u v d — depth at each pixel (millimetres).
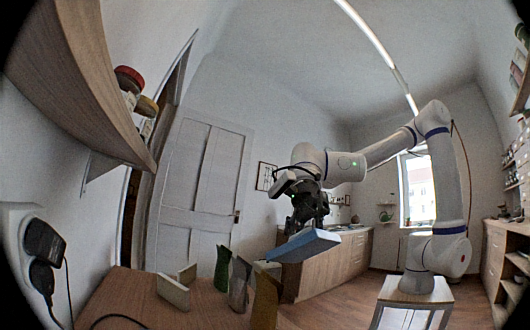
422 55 1390
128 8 147
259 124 2292
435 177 456
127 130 134
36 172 62
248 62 2210
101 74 57
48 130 81
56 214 103
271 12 1411
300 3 1263
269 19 1505
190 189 1490
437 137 459
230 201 1685
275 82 2580
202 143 1656
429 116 491
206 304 337
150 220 1194
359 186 3169
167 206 1318
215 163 1690
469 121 1395
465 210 1270
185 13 451
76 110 71
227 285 448
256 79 2440
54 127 93
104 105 74
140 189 1234
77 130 115
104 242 300
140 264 1031
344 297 1468
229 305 360
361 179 474
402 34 1254
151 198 1249
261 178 2117
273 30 1655
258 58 2125
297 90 2728
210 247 1449
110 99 80
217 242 1501
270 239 2005
